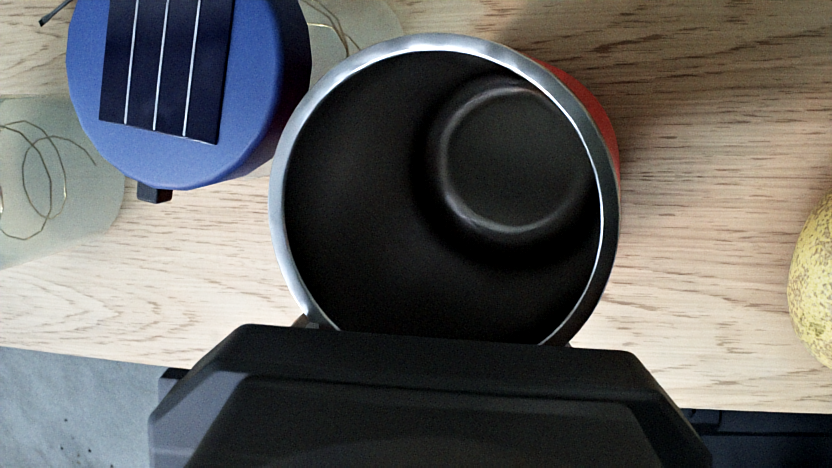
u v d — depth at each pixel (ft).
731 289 1.080
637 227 1.103
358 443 0.280
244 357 0.479
